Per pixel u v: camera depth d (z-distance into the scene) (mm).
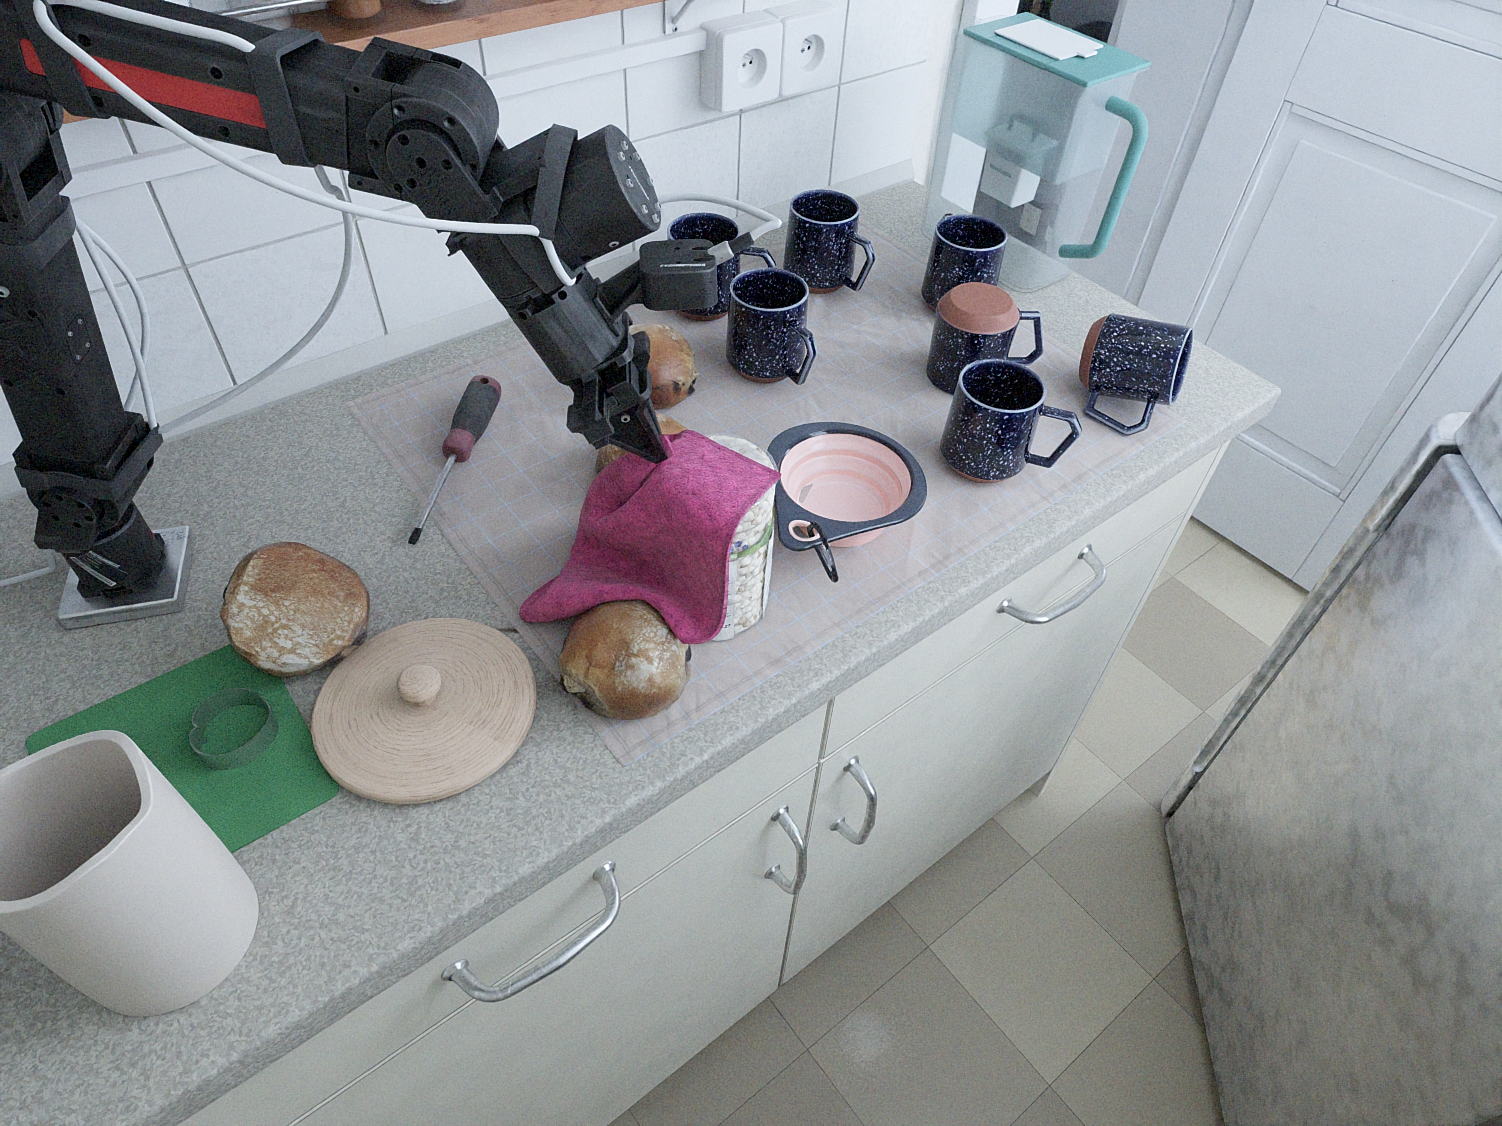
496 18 803
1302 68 1625
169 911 523
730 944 1100
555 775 697
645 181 570
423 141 500
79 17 469
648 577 774
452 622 768
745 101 1059
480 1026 803
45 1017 573
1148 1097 1393
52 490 678
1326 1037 1126
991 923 1557
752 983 1266
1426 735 1009
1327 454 1900
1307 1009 1169
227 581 806
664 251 602
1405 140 1558
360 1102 749
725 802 838
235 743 700
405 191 527
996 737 1279
